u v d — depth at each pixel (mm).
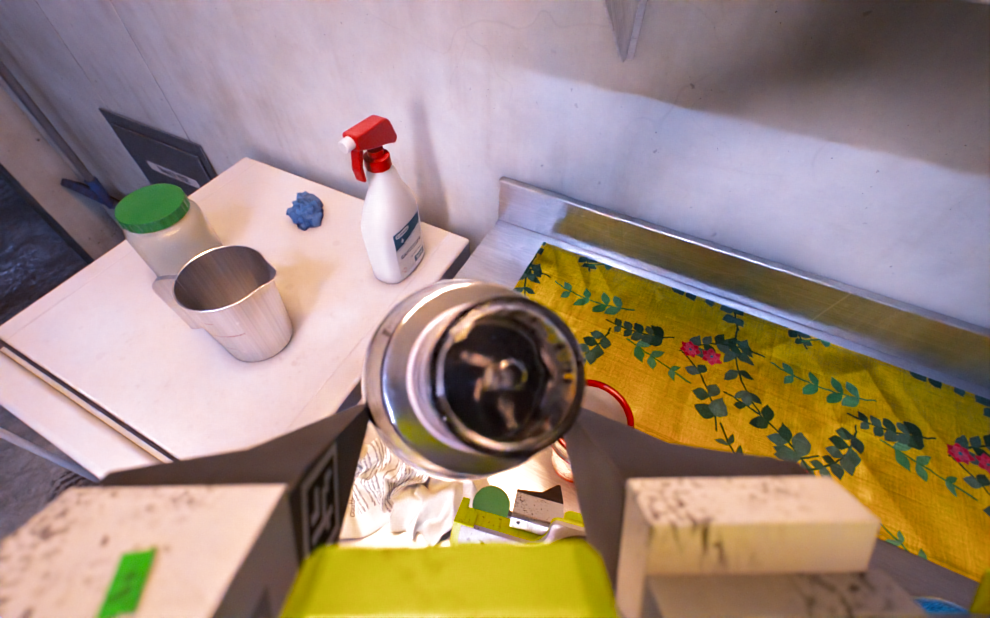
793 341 617
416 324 117
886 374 585
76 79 1164
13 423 1513
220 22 778
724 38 458
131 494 79
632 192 631
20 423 1512
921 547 463
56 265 1957
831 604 70
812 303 604
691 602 71
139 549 67
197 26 812
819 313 610
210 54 849
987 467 512
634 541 80
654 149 573
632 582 81
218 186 916
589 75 547
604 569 98
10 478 1402
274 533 76
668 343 616
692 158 559
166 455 583
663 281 687
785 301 621
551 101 594
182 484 85
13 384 647
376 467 499
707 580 74
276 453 98
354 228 837
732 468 90
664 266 677
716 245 620
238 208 874
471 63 610
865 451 524
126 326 704
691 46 477
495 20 554
